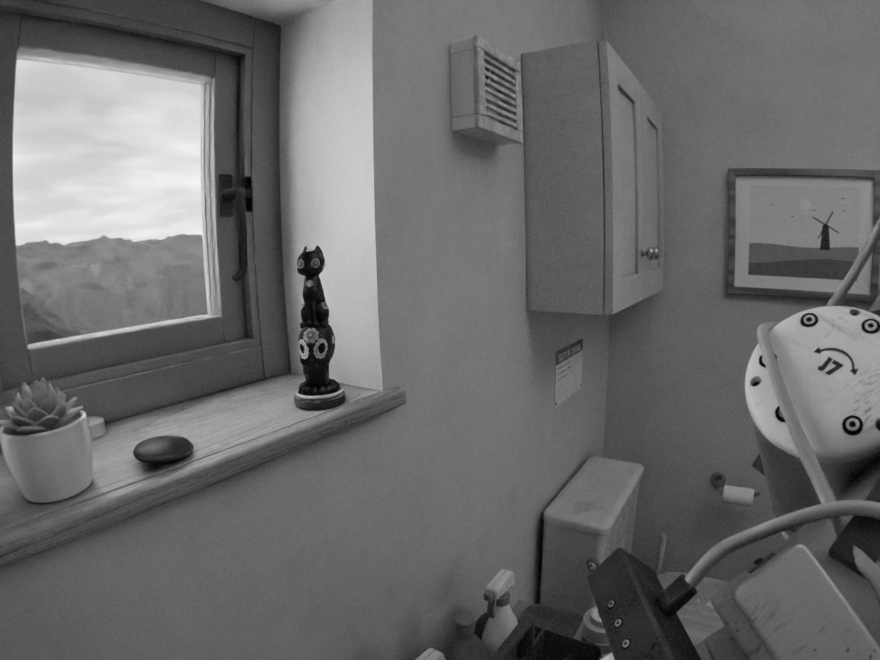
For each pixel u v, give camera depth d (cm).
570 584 120.3
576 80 92.1
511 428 105.4
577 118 93.5
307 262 59.2
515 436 107.5
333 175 67.8
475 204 86.1
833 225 120.9
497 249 94.1
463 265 84.3
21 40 40.3
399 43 65.2
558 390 127.1
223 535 47.7
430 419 79.4
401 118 67.4
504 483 104.9
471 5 80.0
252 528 50.9
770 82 123.7
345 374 72.5
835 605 14.5
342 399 62.6
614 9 144.3
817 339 23.9
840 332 23.2
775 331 26.2
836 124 115.7
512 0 92.9
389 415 70.6
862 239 116.8
